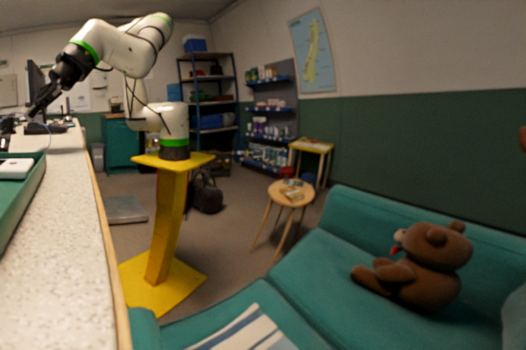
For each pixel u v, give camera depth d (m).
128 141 2.613
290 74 0.965
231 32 2.154
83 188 0.229
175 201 0.699
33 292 0.081
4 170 0.272
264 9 1.213
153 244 0.772
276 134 1.204
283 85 1.135
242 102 2.136
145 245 1.098
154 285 0.691
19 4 2.629
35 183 0.228
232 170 1.847
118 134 2.643
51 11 2.903
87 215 0.163
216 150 2.610
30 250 0.120
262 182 1.205
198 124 2.404
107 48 0.490
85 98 3.259
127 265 0.934
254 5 1.403
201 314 0.204
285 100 1.116
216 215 1.128
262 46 1.483
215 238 0.873
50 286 0.085
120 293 0.070
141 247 1.089
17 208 0.154
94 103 3.242
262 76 1.445
